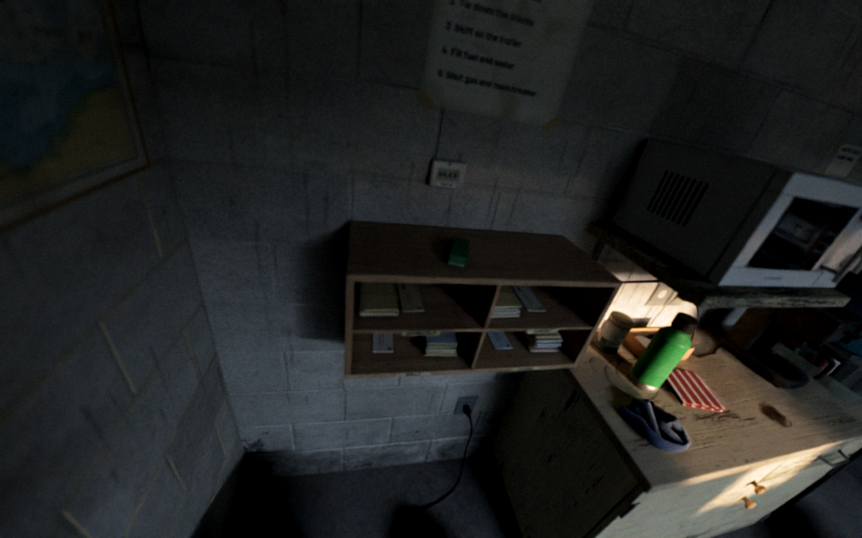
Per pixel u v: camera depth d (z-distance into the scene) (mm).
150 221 622
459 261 675
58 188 402
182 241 749
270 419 1160
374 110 697
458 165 775
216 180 707
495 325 752
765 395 1032
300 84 645
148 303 622
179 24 557
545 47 692
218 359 976
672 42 734
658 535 1039
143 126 581
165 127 635
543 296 905
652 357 927
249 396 1078
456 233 845
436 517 1333
